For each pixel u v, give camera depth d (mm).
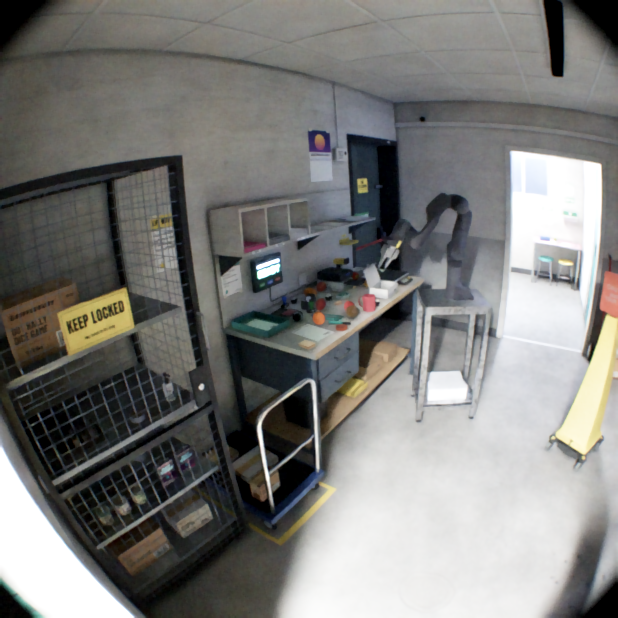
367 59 2087
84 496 1389
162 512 1717
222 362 2384
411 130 3737
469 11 1114
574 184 5044
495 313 3859
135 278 1783
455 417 2711
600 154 2530
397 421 2759
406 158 3901
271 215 2334
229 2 1103
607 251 2820
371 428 2712
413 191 3996
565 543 1374
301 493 1947
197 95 1820
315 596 1427
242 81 2048
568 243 5323
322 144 2826
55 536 320
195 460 1707
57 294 1021
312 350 1977
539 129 2852
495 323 3892
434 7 1147
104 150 1476
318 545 1750
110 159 1517
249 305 2471
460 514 1821
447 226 3897
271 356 2217
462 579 1388
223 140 2056
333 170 3008
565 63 1419
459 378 2778
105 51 1274
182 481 1562
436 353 3719
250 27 1432
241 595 1431
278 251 2610
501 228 3523
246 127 2174
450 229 3887
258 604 1381
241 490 1972
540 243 5388
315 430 1959
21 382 889
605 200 2660
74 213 1433
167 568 1452
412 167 3899
